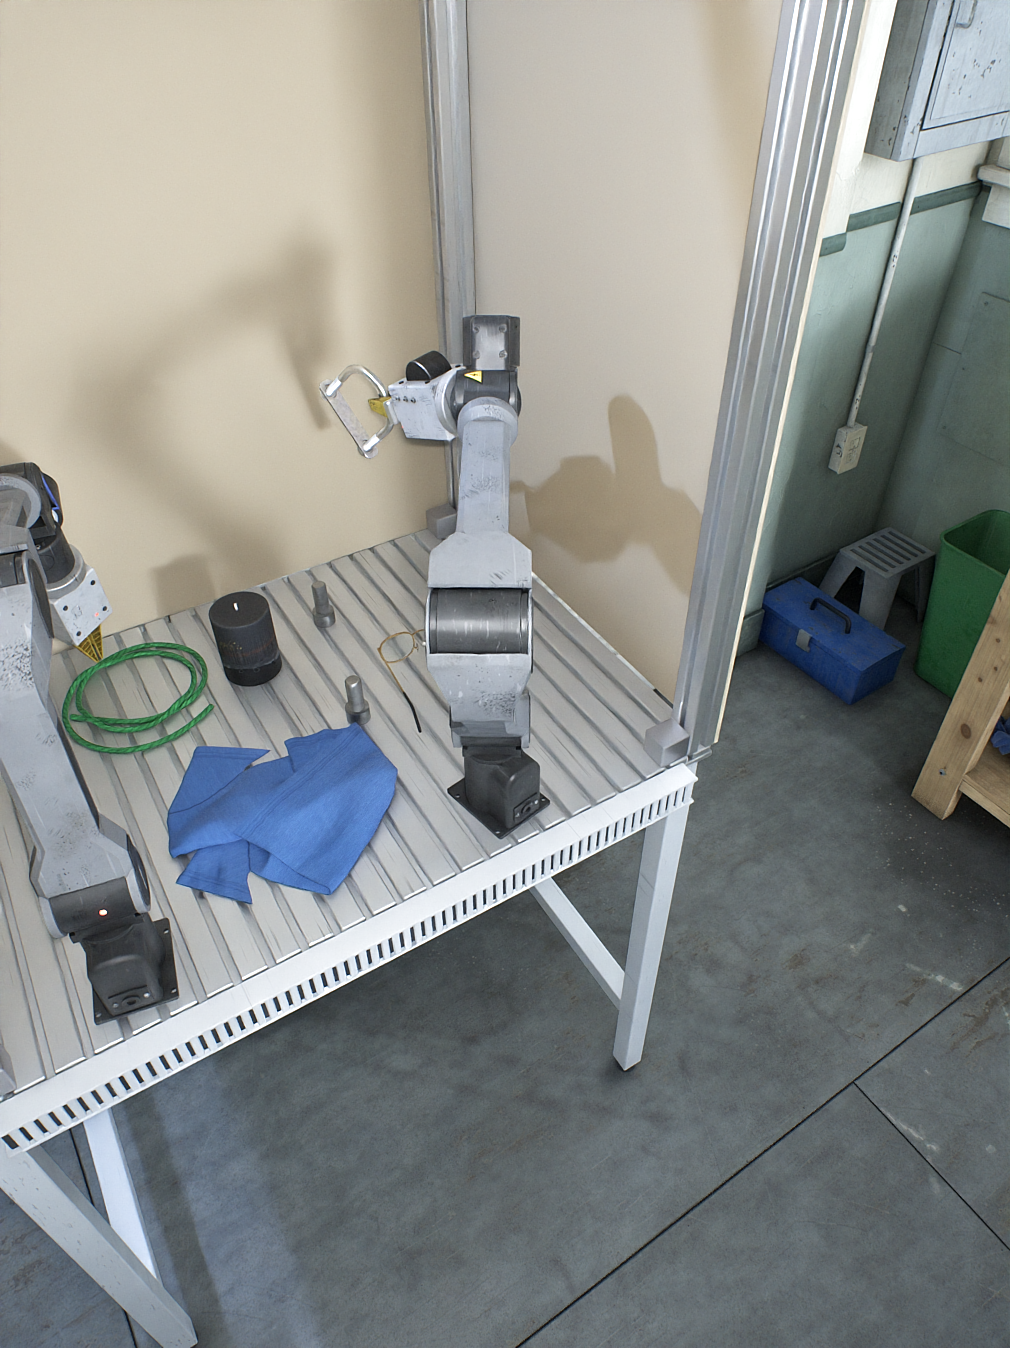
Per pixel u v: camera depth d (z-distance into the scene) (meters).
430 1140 1.650
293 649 1.287
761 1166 1.613
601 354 1.060
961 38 1.717
